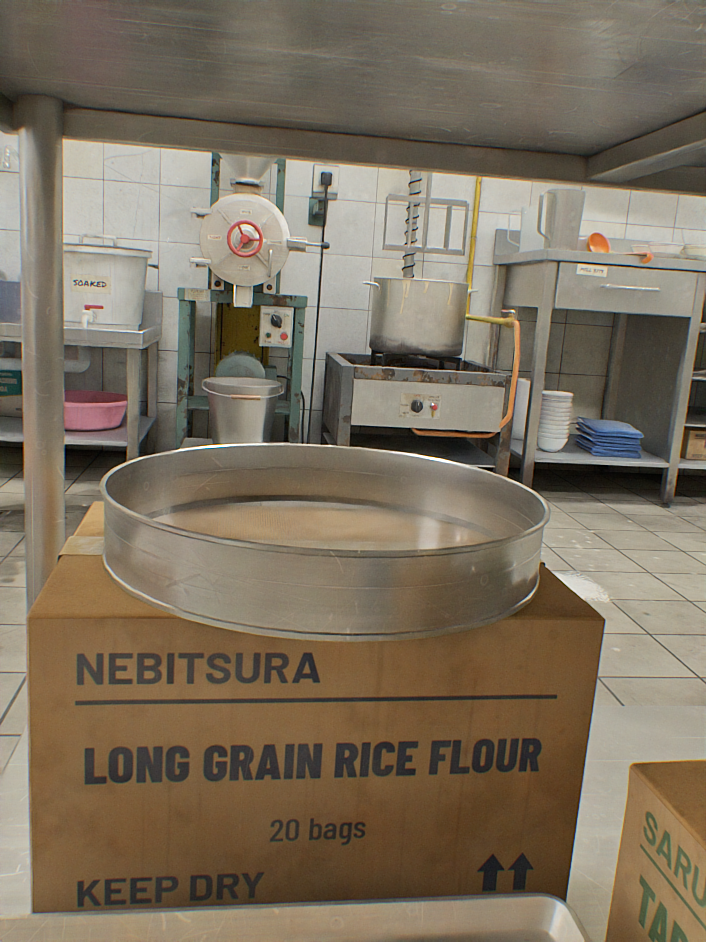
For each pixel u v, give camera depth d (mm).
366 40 517
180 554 530
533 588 620
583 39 486
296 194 3074
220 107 739
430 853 609
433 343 2756
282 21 491
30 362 781
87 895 573
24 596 1701
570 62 533
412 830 602
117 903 578
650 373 3058
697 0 415
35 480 805
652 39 478
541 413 2883
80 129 787
